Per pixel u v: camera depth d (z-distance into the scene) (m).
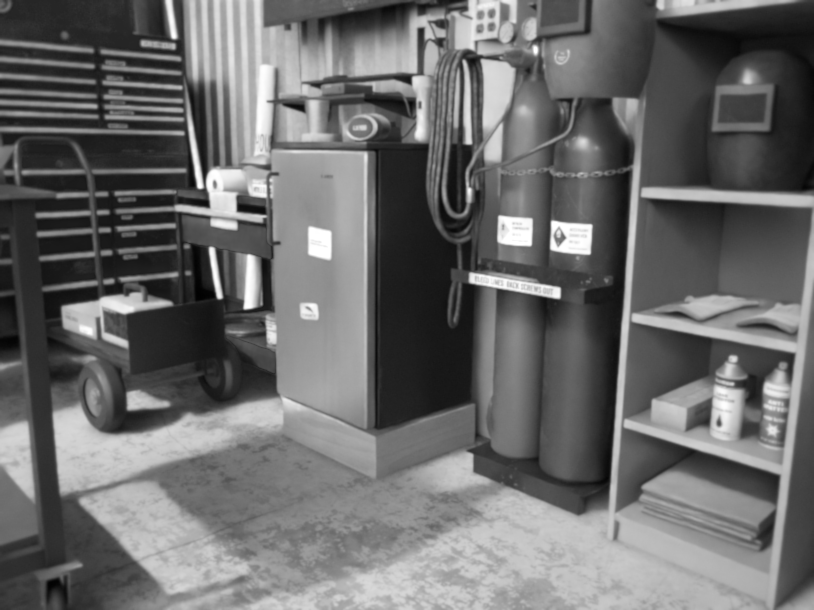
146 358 2.623
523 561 1.860
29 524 1.553
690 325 1.739
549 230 2.150
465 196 2.399
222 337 2.835
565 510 2.122
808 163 1.686
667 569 1.831
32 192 1.358
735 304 1.893
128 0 4.109
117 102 3.595
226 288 4.369
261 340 3.143
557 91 1.656
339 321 2.284
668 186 1.860
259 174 3.197
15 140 3.320
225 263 4.339
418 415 2.409
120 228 3.676
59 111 3.425
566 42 1.597
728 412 1.748
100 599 1.685
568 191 1.987
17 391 3.091
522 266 2.111
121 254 3.724
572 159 1.965
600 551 1.910
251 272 3.792
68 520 2.037
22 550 1.488
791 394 1.584
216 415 2.842
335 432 2.426
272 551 1.893
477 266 2.229
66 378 3.270
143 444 2.559
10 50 3.252
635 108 2.368
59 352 3.677
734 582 1.753
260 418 2.816
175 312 2.678
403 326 2.301
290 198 2.383
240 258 4.240
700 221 2.014
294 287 2.433
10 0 3.727
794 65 1.611
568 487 2.109
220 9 4.012
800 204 1.533
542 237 2.146
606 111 1.965
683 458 2.172
